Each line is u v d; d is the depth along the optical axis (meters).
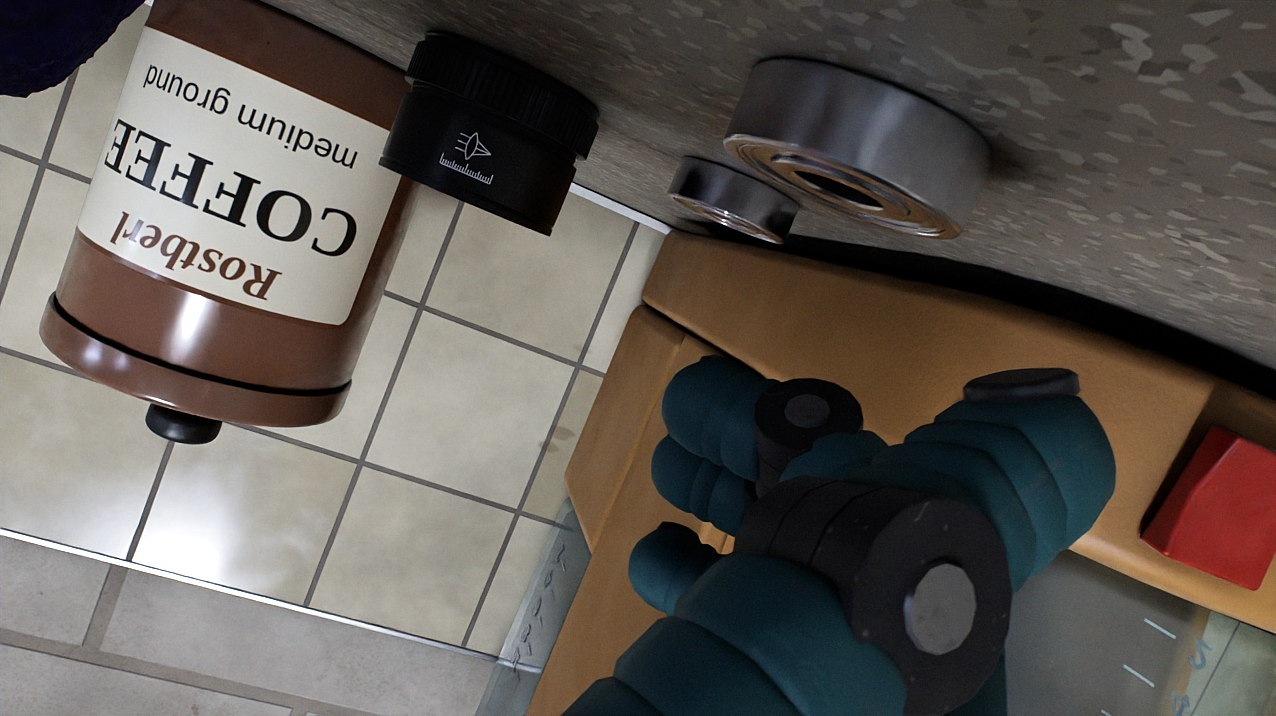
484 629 0.526
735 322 0.281
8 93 0.121
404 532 0.501
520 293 0.488
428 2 0.149
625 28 0.111
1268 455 0.137
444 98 0.170
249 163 0.258
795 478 0.064
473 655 0.526
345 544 0.494
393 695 0.530
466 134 0.168
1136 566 0.149
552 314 0.495
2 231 0.422
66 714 0.486
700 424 0.096
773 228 0.194
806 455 0.085
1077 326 0.155
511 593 0.525
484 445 0.502
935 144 0.089
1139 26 0.056
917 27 0.072
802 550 0.055
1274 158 0.068
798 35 0.086
